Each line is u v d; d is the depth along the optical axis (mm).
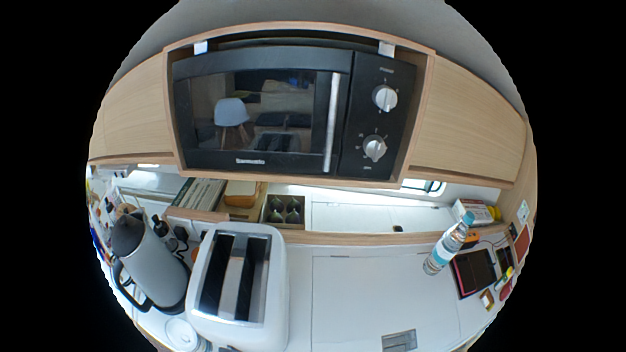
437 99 392
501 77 257
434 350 273
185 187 617
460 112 402
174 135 364
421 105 324
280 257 307
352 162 390
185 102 310
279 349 252
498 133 415
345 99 317
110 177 483
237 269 279
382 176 409
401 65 272
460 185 679
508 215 573
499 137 423
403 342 320
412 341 327
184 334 233
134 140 451
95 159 468
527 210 393
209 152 378
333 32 270
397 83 293
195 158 385
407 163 402
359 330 360
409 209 679
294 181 434
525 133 371
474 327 277
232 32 248
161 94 379
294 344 329
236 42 517
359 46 512
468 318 320
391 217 645
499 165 487
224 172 423
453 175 513
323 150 369
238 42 518
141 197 654
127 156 482
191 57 257
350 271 490
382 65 276
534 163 326
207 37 246
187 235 464
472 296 381
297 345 327
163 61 256
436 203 714
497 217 602
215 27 343
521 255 359
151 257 270
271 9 294
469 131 431
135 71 308
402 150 408
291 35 390
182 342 215
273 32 304
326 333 355
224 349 189
